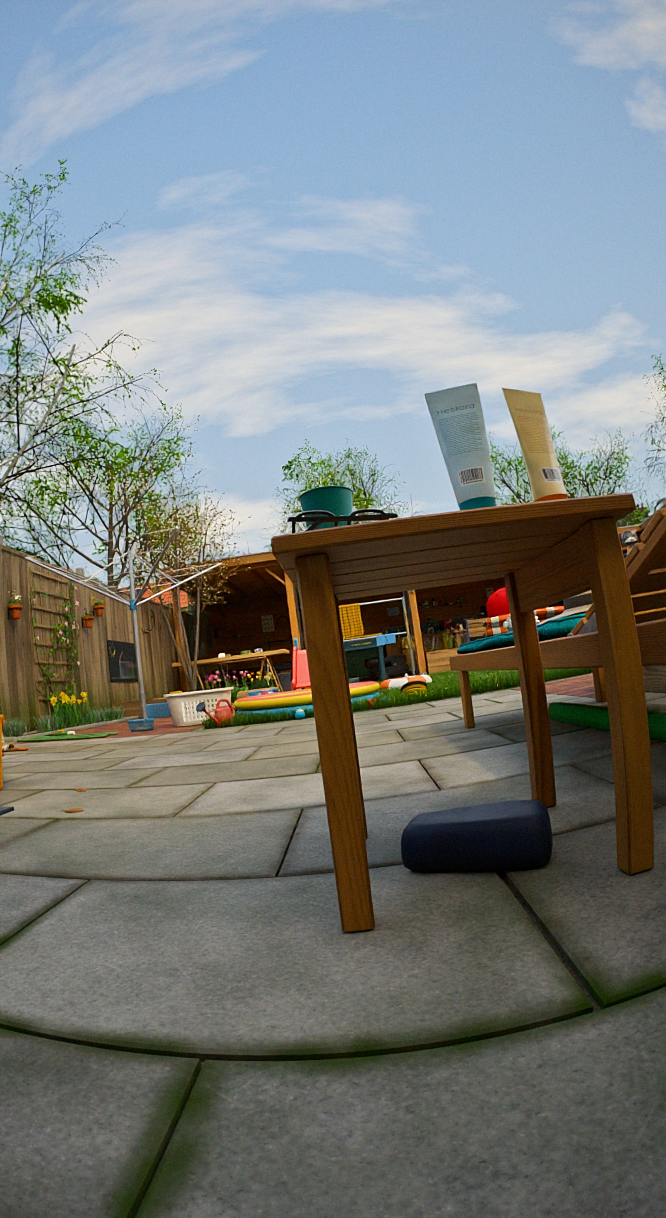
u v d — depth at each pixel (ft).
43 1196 0.467
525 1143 0.567
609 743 3.792
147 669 26.258
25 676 15.427
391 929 1.598
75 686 18.634
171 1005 1.217
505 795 3.030
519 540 1.958
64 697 15.973
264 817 3.421
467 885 1.851
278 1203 0.514
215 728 11.854
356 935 1.592
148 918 1.858
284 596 44.749
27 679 15.516
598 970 1.061
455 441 1.885
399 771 4.392
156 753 7.895
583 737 4.285
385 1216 0.464
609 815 2.225
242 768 5.660
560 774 3.228
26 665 15.582
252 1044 1.024
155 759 7.149
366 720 9.372
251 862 2.506
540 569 2.337
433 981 1.223
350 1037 1.021
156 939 1.664
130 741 10.460
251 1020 1.135
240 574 34.844
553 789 2.595
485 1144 0.592
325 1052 0.979
